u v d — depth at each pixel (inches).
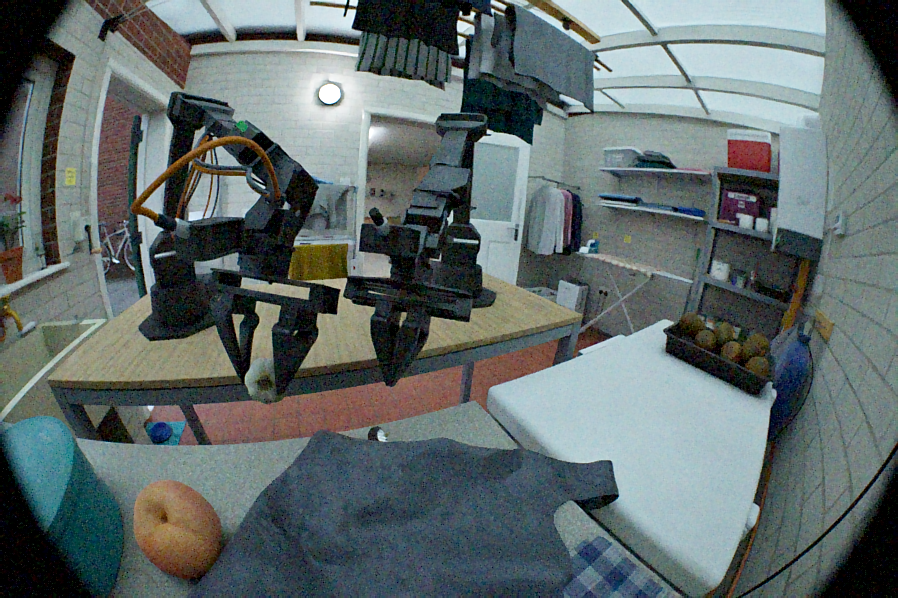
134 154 39.25
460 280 25.55
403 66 34.98
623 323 103.00
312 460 8.86
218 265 67.84
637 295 96.65
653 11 28.51
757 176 41.57
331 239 78.14
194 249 5.12
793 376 16.08
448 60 37.16
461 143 17.20
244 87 56.89
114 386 7.32
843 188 11.38
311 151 74.97
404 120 86.92
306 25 53.33
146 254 49.27
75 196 16.06
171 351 11.69
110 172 89.35
